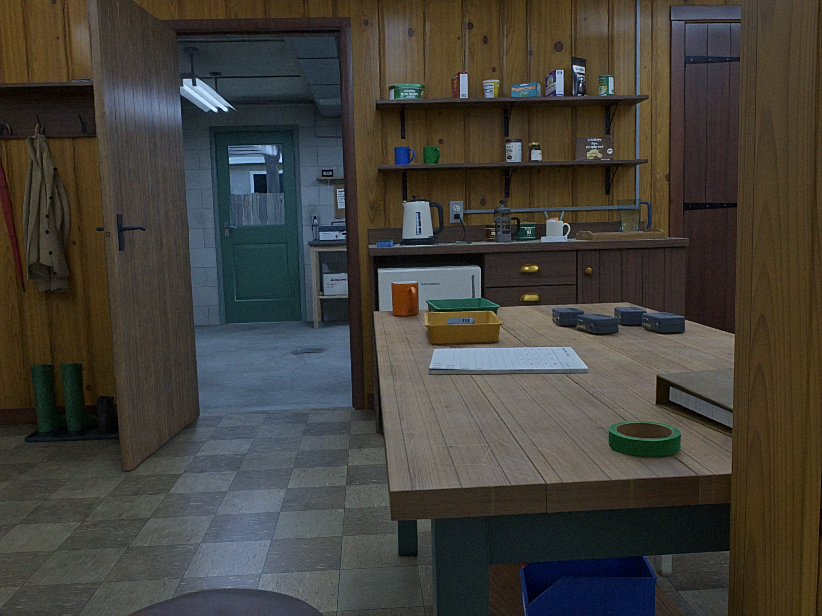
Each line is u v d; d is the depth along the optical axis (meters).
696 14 3.779
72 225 3.727
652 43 3.800
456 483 0.735
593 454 0.812
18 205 3.700
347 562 2.147
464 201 3.832
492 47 3.753
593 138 3.724
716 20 3.804
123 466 3.000
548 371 1.245
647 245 3.350
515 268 3.348
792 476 0.606
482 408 1.026
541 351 1.410
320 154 7.431
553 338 1.610
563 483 0.729
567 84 3.797
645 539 0.826
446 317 1.775
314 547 2.254
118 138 2.957
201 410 4.002
